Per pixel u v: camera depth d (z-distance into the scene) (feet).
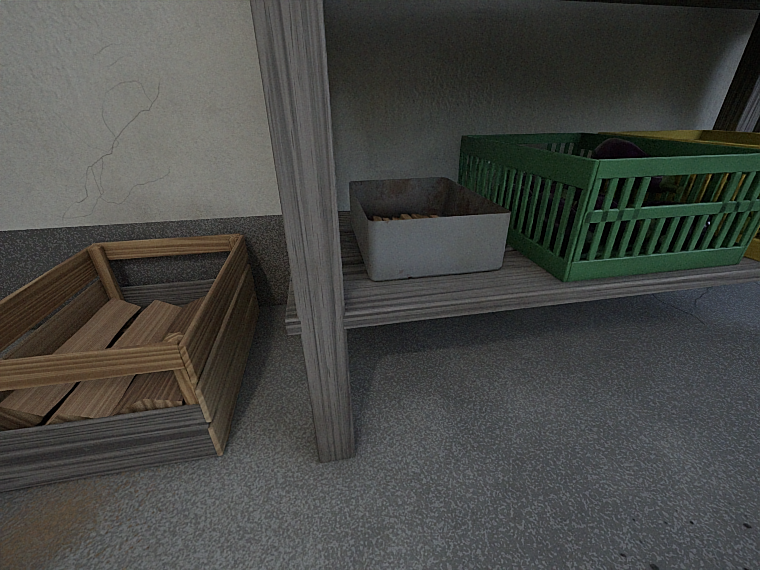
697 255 1.597
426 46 2.324
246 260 2.584
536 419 1.897
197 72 2.153
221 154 2.388
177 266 2.688
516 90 2.566
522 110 2.642
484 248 1.548
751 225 1.574
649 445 1.747
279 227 2.700
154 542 1.373
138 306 2.404
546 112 2.684
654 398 2.026
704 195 1.950
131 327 2.055
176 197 2.459
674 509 1.470
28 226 2.366
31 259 2.465
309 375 1.401
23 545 1.366
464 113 2.571
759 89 2.550
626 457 1.689
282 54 0.893
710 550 1.334
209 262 2.722
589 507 1.480
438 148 2.653
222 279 1.952
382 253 1.463
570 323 2.728
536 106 2.648
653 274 1.585
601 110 2.761
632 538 1.373
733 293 3.141
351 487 1.565
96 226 2.447
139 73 2.101
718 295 3.111
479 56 2.414
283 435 1.816
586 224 1.398
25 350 1.803
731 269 1.627
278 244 2.762
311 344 1.332
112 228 2.473
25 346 1.805
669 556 1.318
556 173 1.490
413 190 2.262
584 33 2.475
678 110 2.888
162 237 2.567
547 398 2.032
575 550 1.338
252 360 2.357
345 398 1.499
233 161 2.423
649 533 1.389
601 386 2.116
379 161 2.614
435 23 2.274
